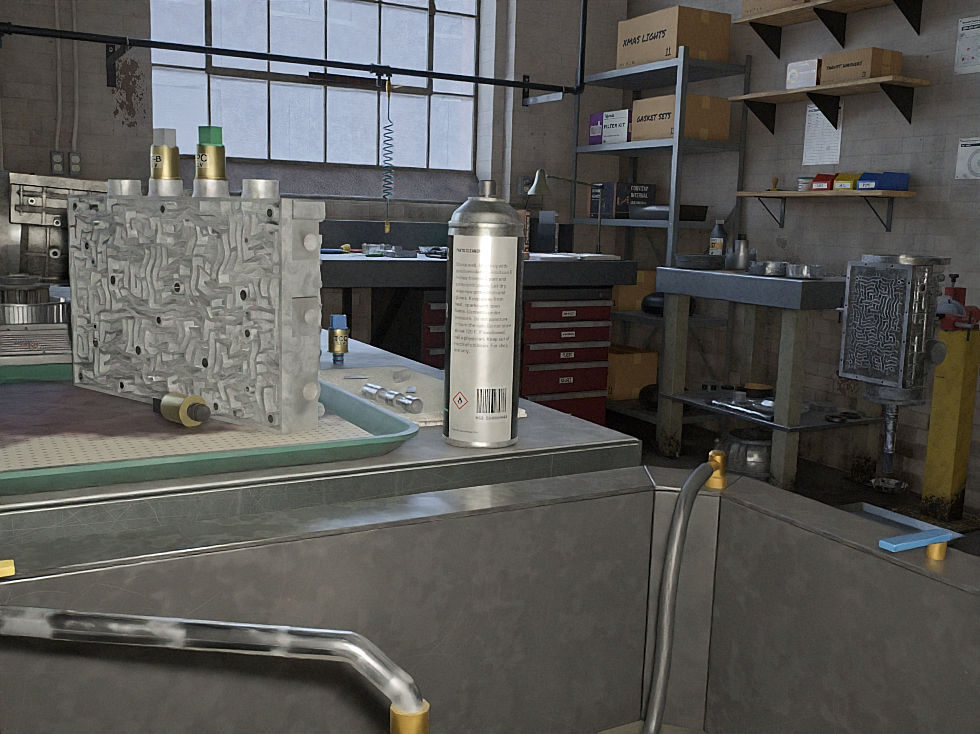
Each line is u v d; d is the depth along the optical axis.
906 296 3.244
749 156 4.856
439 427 0.899
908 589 0.614
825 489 4.103
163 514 0.681
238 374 0.847
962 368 3.561
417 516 0.677
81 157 4.387
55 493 0.658
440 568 0.689
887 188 3.977
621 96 5.659
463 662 0.711
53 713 0.573
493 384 0.813
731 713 0.764
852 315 3.459
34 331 1.279
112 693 0.588
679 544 0.705
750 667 0.743
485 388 0.812
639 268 5.680
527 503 0.718
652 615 0.792
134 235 0.931
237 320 0.840
